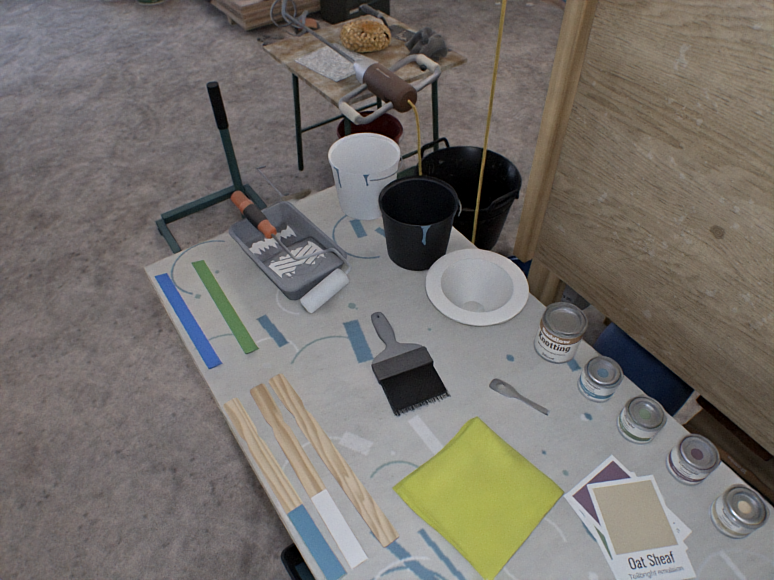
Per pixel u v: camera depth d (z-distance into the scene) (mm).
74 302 2079
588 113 931
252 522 1520
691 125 783
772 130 689
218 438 1694
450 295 1061
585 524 767
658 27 757
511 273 999
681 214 863
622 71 839
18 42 3727
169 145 2780
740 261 810
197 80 3239
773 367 837
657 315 999
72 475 1616
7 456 1657
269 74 3263
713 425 1426
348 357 969
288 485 812
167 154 2726
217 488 1587
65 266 2211
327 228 1196
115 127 2913
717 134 755
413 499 793
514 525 763
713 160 778
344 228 1195
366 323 1019
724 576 714
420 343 986
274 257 1107
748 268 804
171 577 1424
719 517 746
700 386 983
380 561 742
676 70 764
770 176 717
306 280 1026
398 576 729
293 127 2862
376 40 2065
